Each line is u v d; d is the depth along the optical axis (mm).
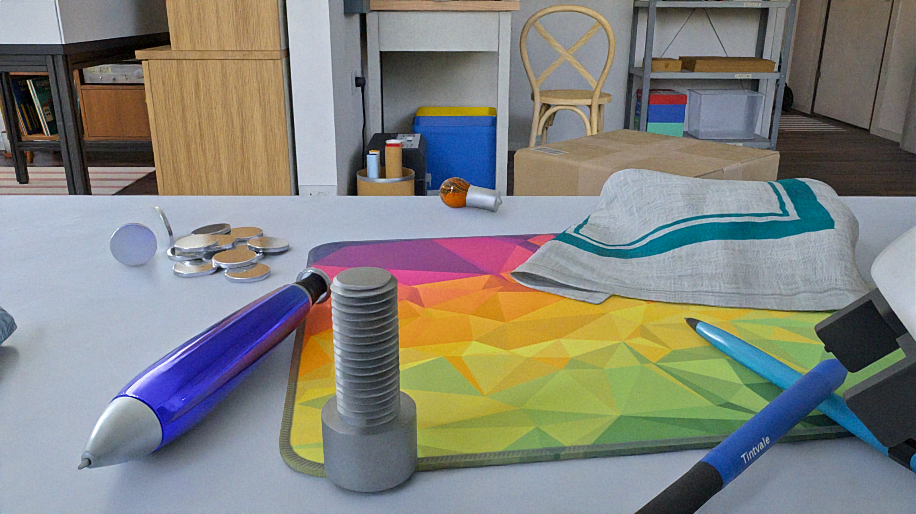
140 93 4118
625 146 2058
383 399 225
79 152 1933
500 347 322
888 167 4260
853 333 240
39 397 287
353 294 212
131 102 4133
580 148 2033
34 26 1807
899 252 214
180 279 407
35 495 230
